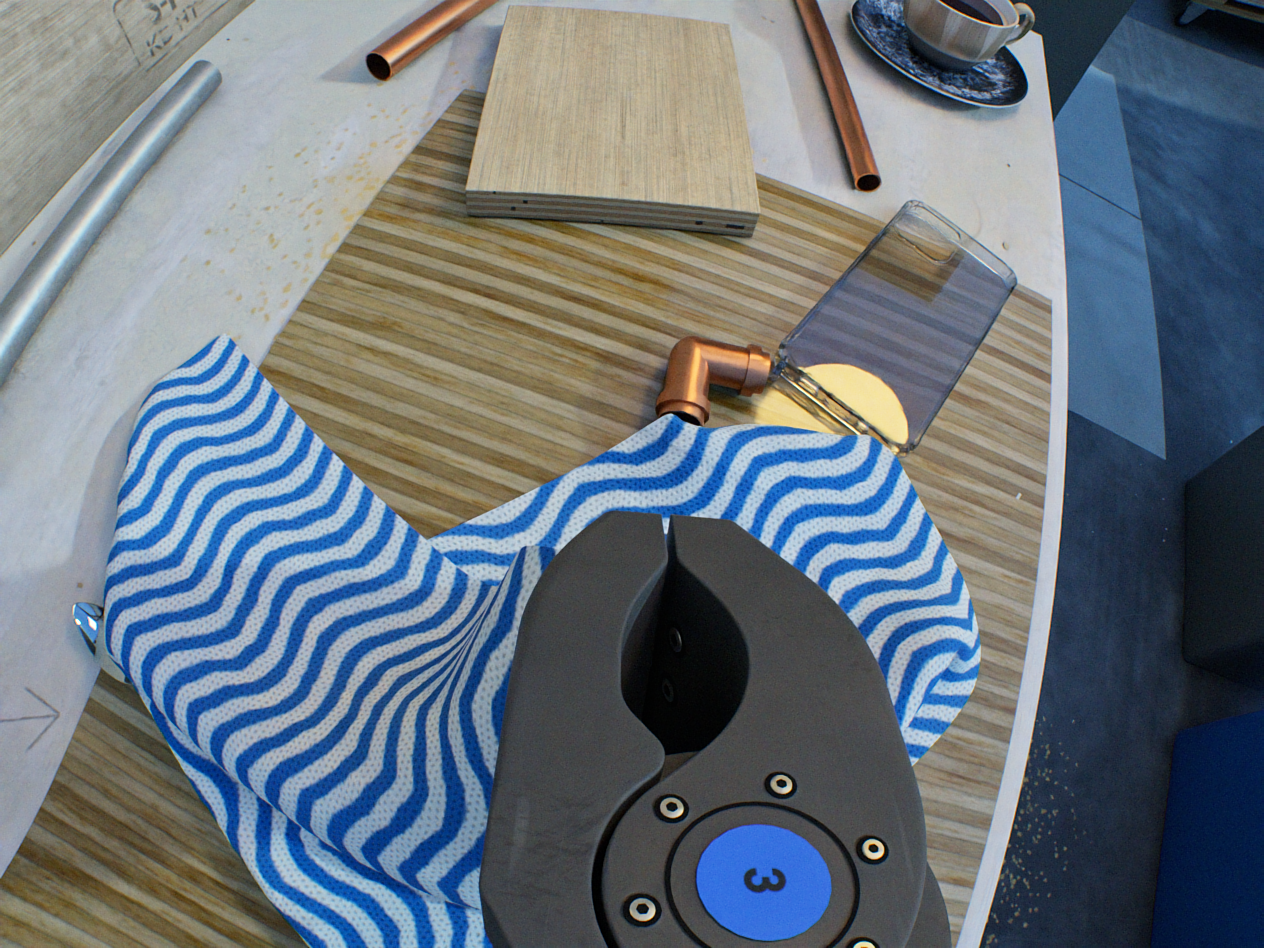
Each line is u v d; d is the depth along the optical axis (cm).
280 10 42.4
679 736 16.6
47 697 24.3
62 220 31.0
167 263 33.0
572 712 11.2
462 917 23.2
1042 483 32.9
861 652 12.8
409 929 22.5
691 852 9.3
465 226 35.1
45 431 28.8
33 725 23.8
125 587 24.3
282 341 31.6
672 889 8.8
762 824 9.7
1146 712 123.0
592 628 12.8
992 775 27.2
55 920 21.1
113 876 22.0
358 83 39.3
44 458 28.2
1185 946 98.2
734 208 34.7
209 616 24.9
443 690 22.5
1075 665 125.6
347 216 34.9
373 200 35.4
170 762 24.1
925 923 9.6
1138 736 120.9
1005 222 40.2
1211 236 187.1
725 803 10.0
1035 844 111.5
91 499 27.8
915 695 25.7
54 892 21.4
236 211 34.6
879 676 12.3
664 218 35.4
